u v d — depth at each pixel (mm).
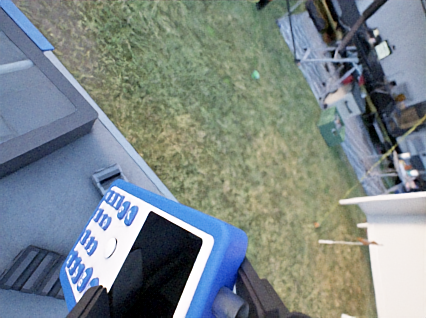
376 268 1948
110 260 124
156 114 1009
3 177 183
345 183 2651
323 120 2553
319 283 1595
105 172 230
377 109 5046
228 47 1634
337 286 1770
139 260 108
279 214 1448
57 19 820
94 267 131
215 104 1328
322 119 2703
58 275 183
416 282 1719
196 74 1288
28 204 192
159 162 949
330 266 1788
